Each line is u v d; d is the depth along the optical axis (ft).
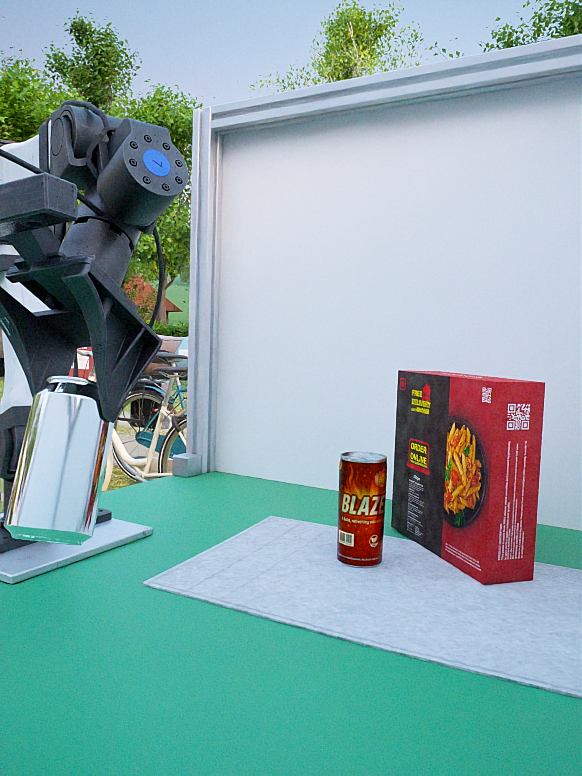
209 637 1.749
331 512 3.068
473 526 2.233
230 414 3.857
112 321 1.664
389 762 1.252
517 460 2.171
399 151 3.244
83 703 1.417
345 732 1.343
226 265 3.819
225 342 3.850
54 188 1.415
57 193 1.422
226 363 3.854
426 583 2.176
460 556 2.308
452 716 1.414
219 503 3.167
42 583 2.086
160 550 2.445
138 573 2.201
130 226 1.816
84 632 1.754
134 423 16.206
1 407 2.419
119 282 1.777
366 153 3.335
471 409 2.250
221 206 3.817
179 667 1.585
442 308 3.171
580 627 1.871
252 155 3.690
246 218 3.731
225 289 3.832
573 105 2.831
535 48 2.777
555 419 2.931
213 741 1.299
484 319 3.070
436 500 2.469
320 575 2.217
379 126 3.292
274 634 1.779
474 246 3.078
